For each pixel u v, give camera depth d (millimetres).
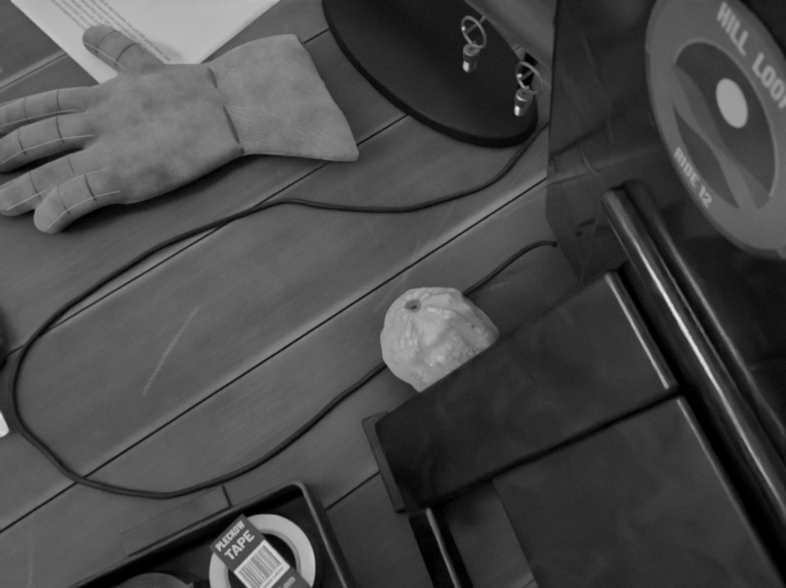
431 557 368
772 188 155
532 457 311
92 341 435
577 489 292
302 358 428
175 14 524
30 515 400
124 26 521
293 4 525
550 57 380
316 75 469
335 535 391
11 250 460
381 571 383
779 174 150
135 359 431
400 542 388
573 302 286
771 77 137
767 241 168
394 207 458
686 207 208
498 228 455
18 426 414
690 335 239
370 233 456
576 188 327
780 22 128
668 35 171
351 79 499
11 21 528
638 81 202
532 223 455
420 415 366
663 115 195
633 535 273
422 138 480
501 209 460
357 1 506
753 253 178
